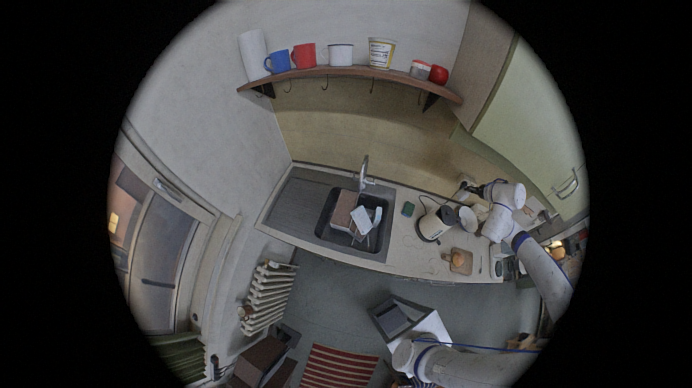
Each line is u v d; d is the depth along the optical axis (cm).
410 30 17.1
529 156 13.5
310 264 146.8
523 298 82.3
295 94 50.5
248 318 55.2
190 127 21.7
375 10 13.0
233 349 42.6
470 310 106.9
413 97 40.3
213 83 21.2
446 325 103.4
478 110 17.0
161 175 18.7
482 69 10.8
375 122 56.8
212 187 40.8
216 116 30.9
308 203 83.1
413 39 19.9
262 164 71.1
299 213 79.7
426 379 16.0
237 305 59.2
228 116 36.6
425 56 24.1
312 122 65.0
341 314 120.4
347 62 28.0
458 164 58.3
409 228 75.6
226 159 44.8
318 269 144.5
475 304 109.6
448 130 45.9
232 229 54.7
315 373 78.2
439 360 18.2
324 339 104.5
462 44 12.6
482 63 9.7
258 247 83.2
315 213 80.0
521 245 21.2
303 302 125.1
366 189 87.6
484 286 120.0
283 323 110.0
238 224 56.6
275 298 88.7
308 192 86.9
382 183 90.7
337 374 79.2
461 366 10.6
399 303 114.7
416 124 50.5
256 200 74.0
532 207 45.3
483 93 13.7
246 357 36.7
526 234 20.8
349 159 84.0
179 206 29.6
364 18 16.8
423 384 38.1
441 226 56.6
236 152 49.3
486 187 39.9
